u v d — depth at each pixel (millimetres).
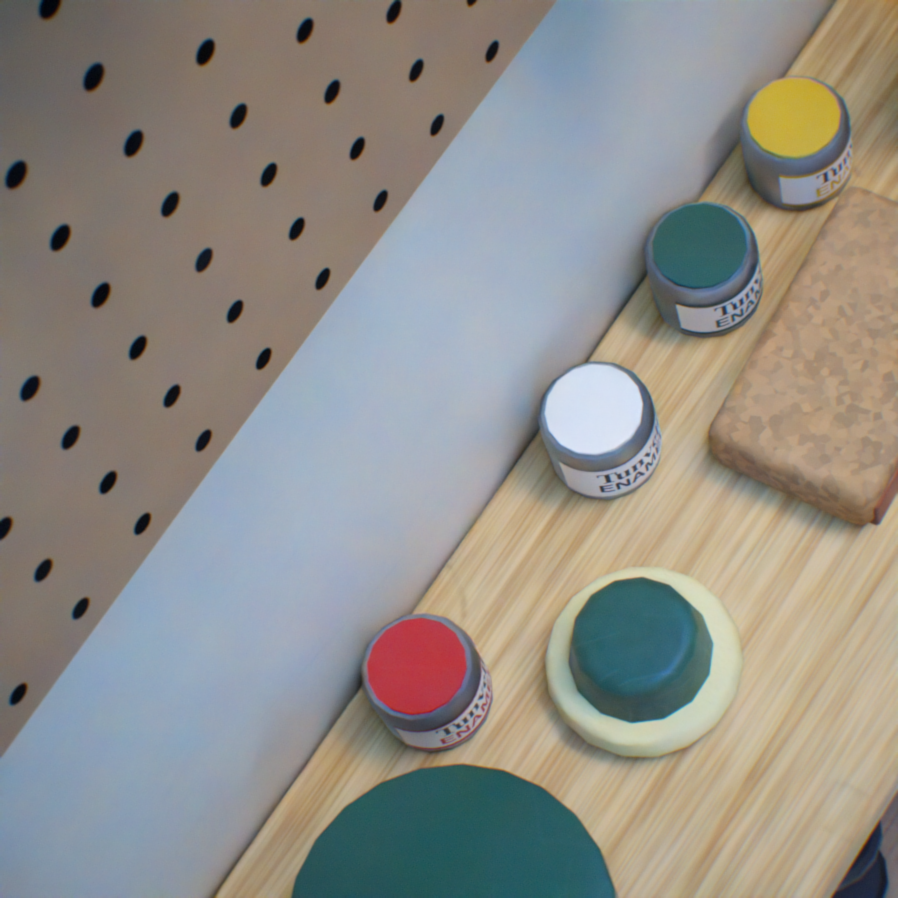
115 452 519
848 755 724
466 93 581
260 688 707
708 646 727
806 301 765
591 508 778
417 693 726
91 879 670
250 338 547
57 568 522
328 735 763
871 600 744
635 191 773
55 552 517
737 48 790
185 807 702
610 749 731
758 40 803
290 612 699
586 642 720
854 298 762
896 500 757
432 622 735
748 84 815
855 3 841
